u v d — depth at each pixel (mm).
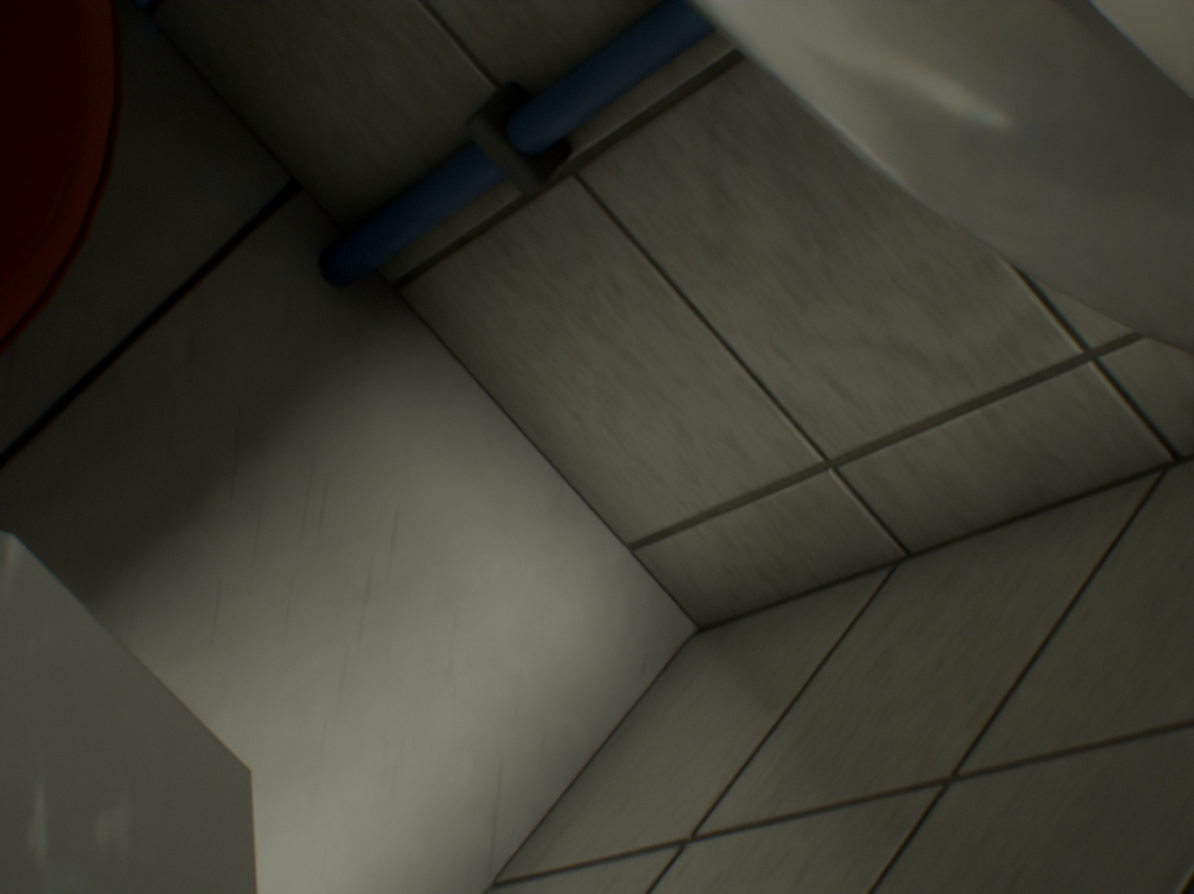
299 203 1101
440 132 1020
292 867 1025
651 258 997
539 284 1048
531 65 960
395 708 1065
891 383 961
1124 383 889
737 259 965
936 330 927
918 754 849
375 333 1104
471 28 966
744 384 1013
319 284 1096
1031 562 915
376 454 1090
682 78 917
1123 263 330
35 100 963
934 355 936
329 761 1044
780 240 944
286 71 1053
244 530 1051
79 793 108
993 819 767
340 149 1067
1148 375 879
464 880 1062
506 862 1073
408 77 1008
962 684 870
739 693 1031
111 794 110
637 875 948
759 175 927
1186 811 685
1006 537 954
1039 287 882
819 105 337
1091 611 840
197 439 1050
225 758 121
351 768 1048
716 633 1119
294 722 1041
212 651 1031
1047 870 716
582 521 1133
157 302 1057
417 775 1063
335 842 1037
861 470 1006
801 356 981
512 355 1093
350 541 1074
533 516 1121
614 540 1139
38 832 103
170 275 1062
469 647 1090
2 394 1013
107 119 943
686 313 1005
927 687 891
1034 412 925
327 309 1095
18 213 942
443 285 1088
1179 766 708
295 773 1036
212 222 1078
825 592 1056
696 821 949
